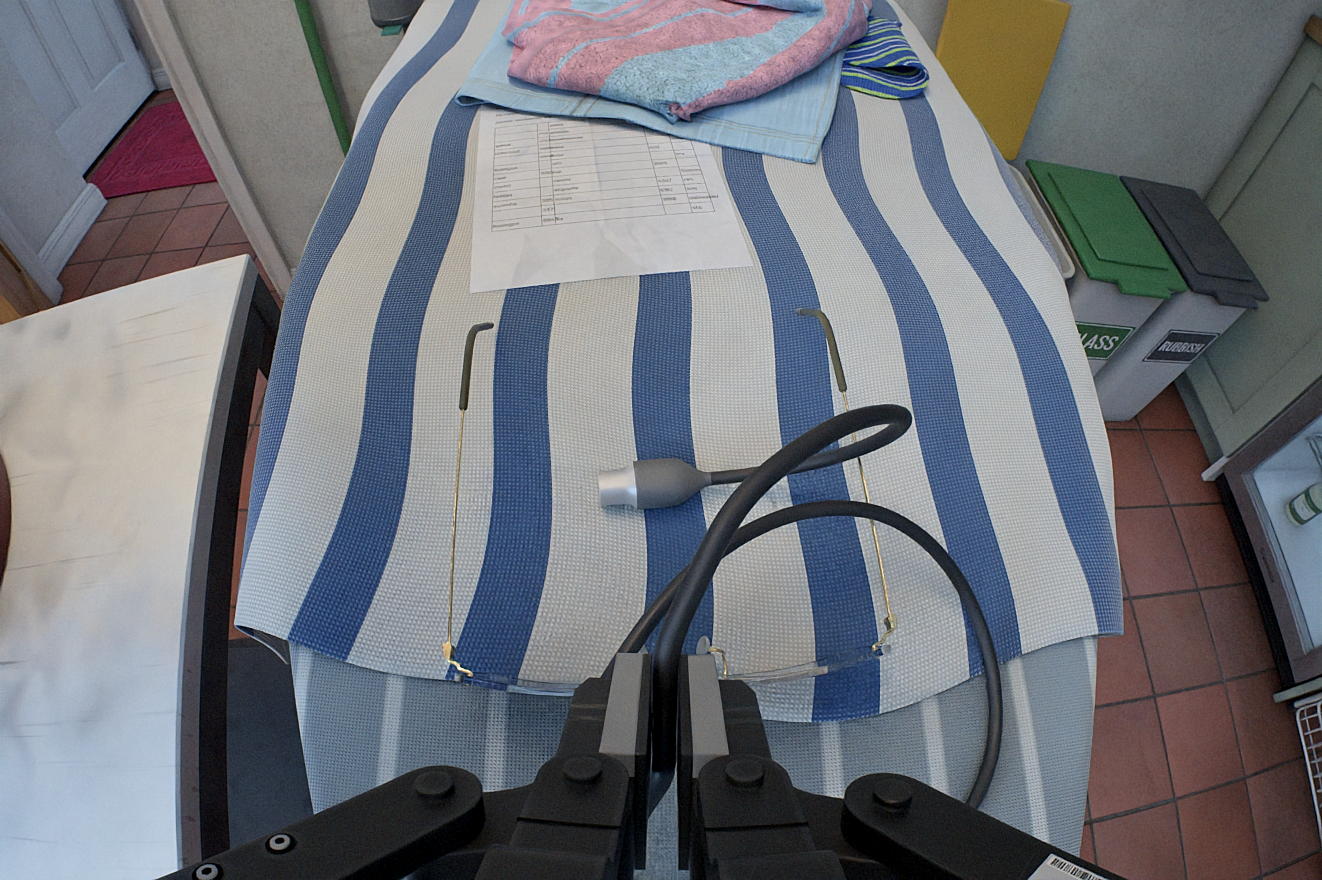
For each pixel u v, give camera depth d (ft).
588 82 1.141
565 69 1.139
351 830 0.213
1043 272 0.971
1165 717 3.221
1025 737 0.613
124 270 5.065
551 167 1.078
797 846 0.215
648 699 0.337
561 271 0.941
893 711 0.633
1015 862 0.193
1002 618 0.680
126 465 0.874
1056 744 0.607
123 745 0.657
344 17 2.992
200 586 0.813
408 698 0.629
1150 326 3.479
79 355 0.992
